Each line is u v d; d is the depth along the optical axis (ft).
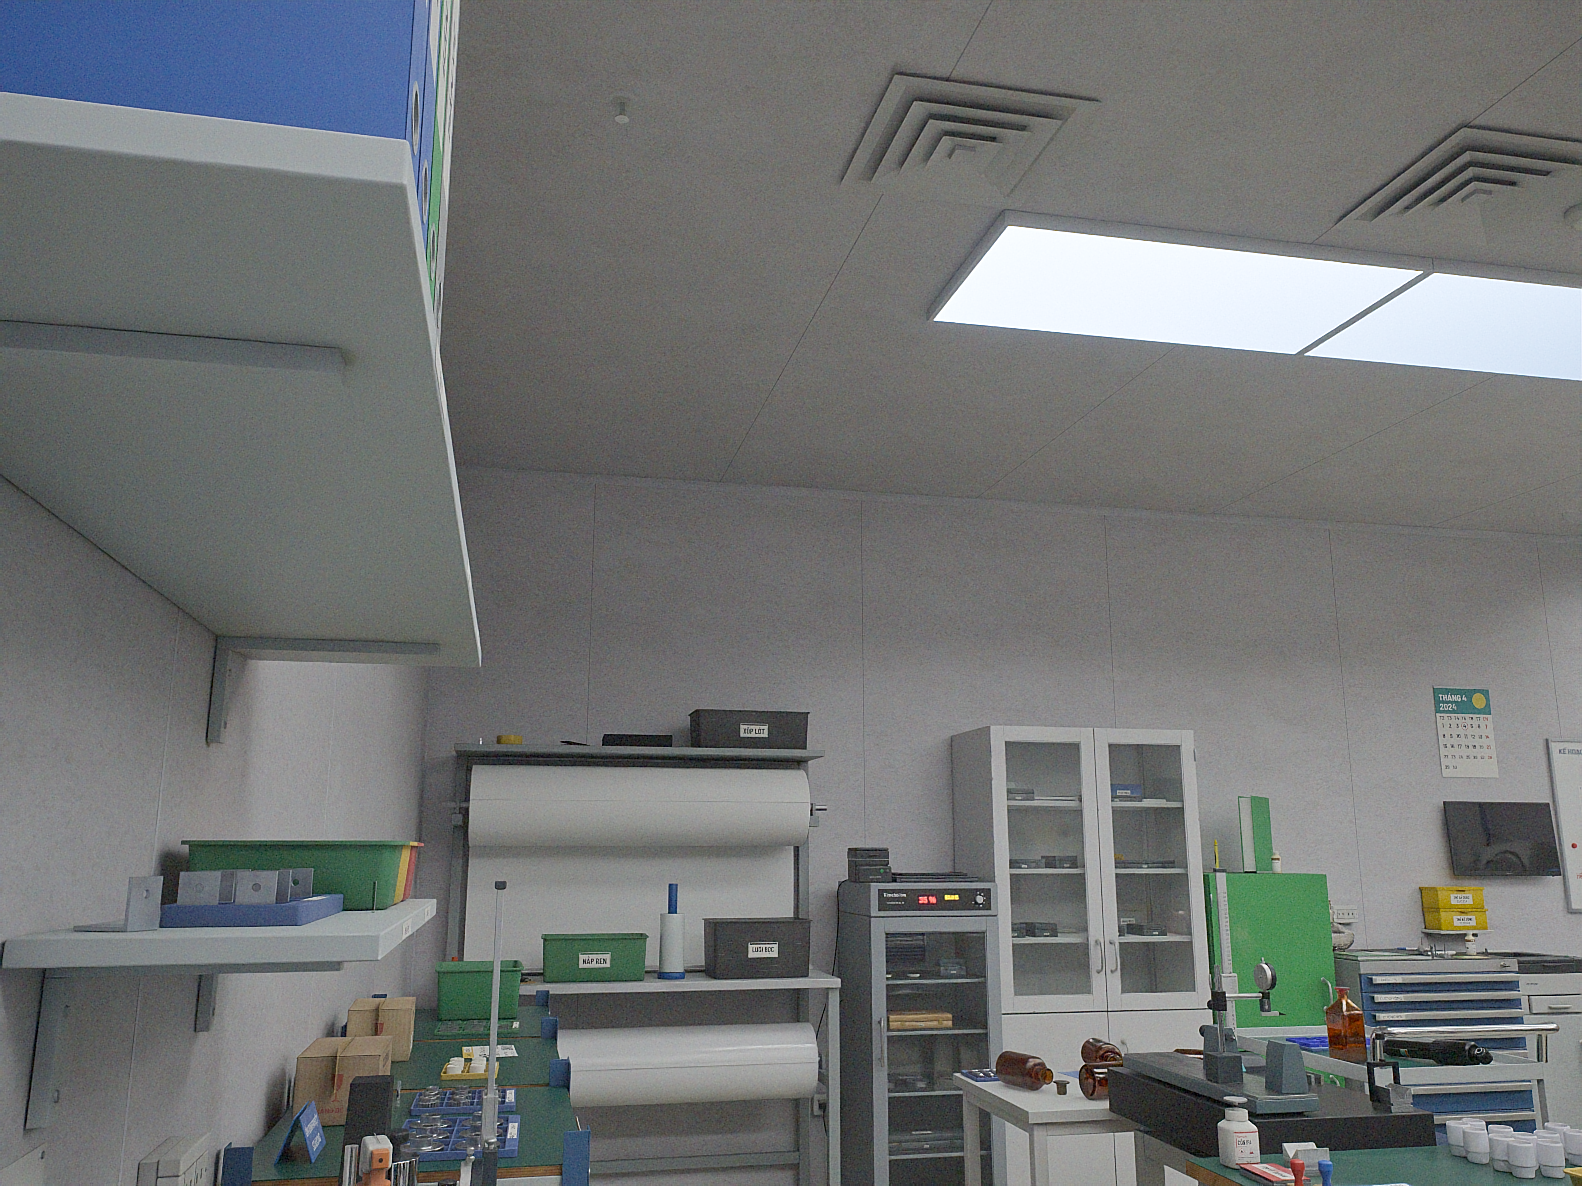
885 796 17.129
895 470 16.885
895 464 16.625
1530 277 11.060
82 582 3.253
